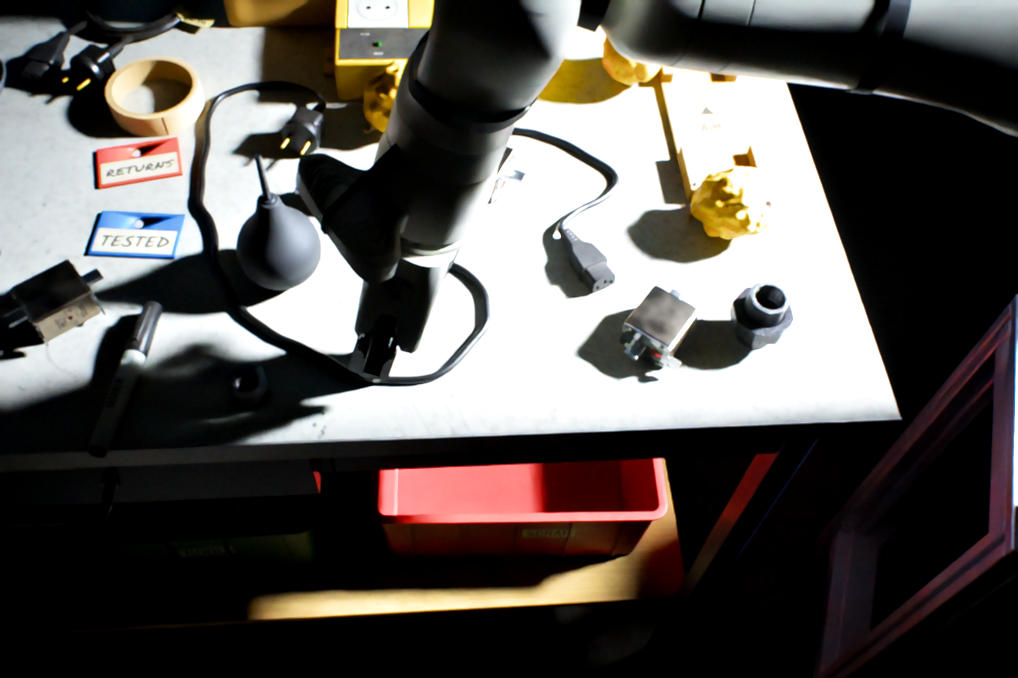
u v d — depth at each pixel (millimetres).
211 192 860
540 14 424
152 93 929
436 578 1290
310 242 769
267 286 776
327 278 812
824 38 471
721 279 831
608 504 1359
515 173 866
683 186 892
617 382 767
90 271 782
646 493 1256
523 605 1276
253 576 1280
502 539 1249
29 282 757
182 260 815
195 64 955
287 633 1484
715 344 792
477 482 1369
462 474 1375
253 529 1149
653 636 1405
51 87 927
